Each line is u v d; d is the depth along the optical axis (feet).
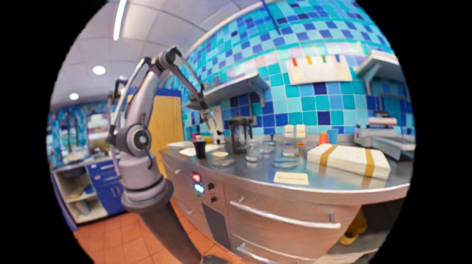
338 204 0.390
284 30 1.624
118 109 0.546
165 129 4.501
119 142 0.482
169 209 0.705
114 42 1.272
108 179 2.039
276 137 2.433
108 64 2.134
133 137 0.520
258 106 2.659
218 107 3.525
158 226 0.553
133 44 2.143
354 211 0.307
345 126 1.373
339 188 0.423
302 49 1.567
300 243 0.610
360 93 0.953
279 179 0.775
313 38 1.263
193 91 1.574
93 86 2.514
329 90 1.475
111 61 2.123
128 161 0.495
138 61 3.471
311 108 1.842
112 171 2.256
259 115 2.687
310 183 0.611
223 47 2.958
